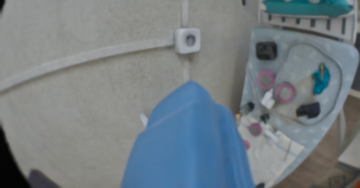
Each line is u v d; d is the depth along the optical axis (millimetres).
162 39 341
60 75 179
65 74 190
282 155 364
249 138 507
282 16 310
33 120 103
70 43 186
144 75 348
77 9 174
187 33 350
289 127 342
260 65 410
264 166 444
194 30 362
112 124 310
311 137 267
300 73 296
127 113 339
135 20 285
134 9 273
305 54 273
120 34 271
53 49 153
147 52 335
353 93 407
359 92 359
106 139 301
